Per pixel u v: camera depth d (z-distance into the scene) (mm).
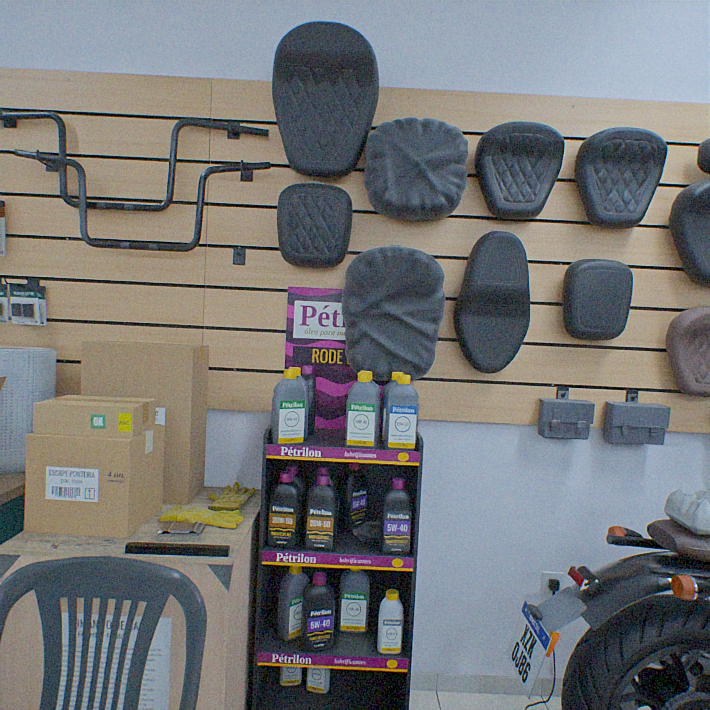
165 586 1113
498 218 1934
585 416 1878
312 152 1817
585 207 1859
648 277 1927
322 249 1819
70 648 1098
